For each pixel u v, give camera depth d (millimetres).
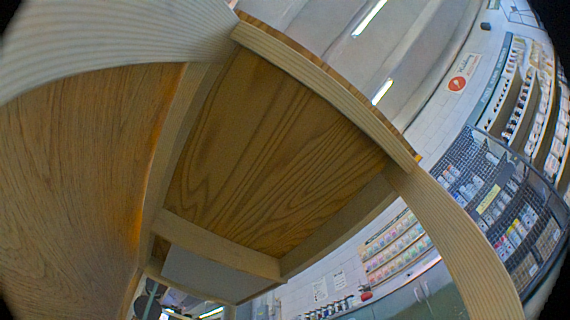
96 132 163
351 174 484
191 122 385
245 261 593
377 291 1692
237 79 364
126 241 468
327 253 526
